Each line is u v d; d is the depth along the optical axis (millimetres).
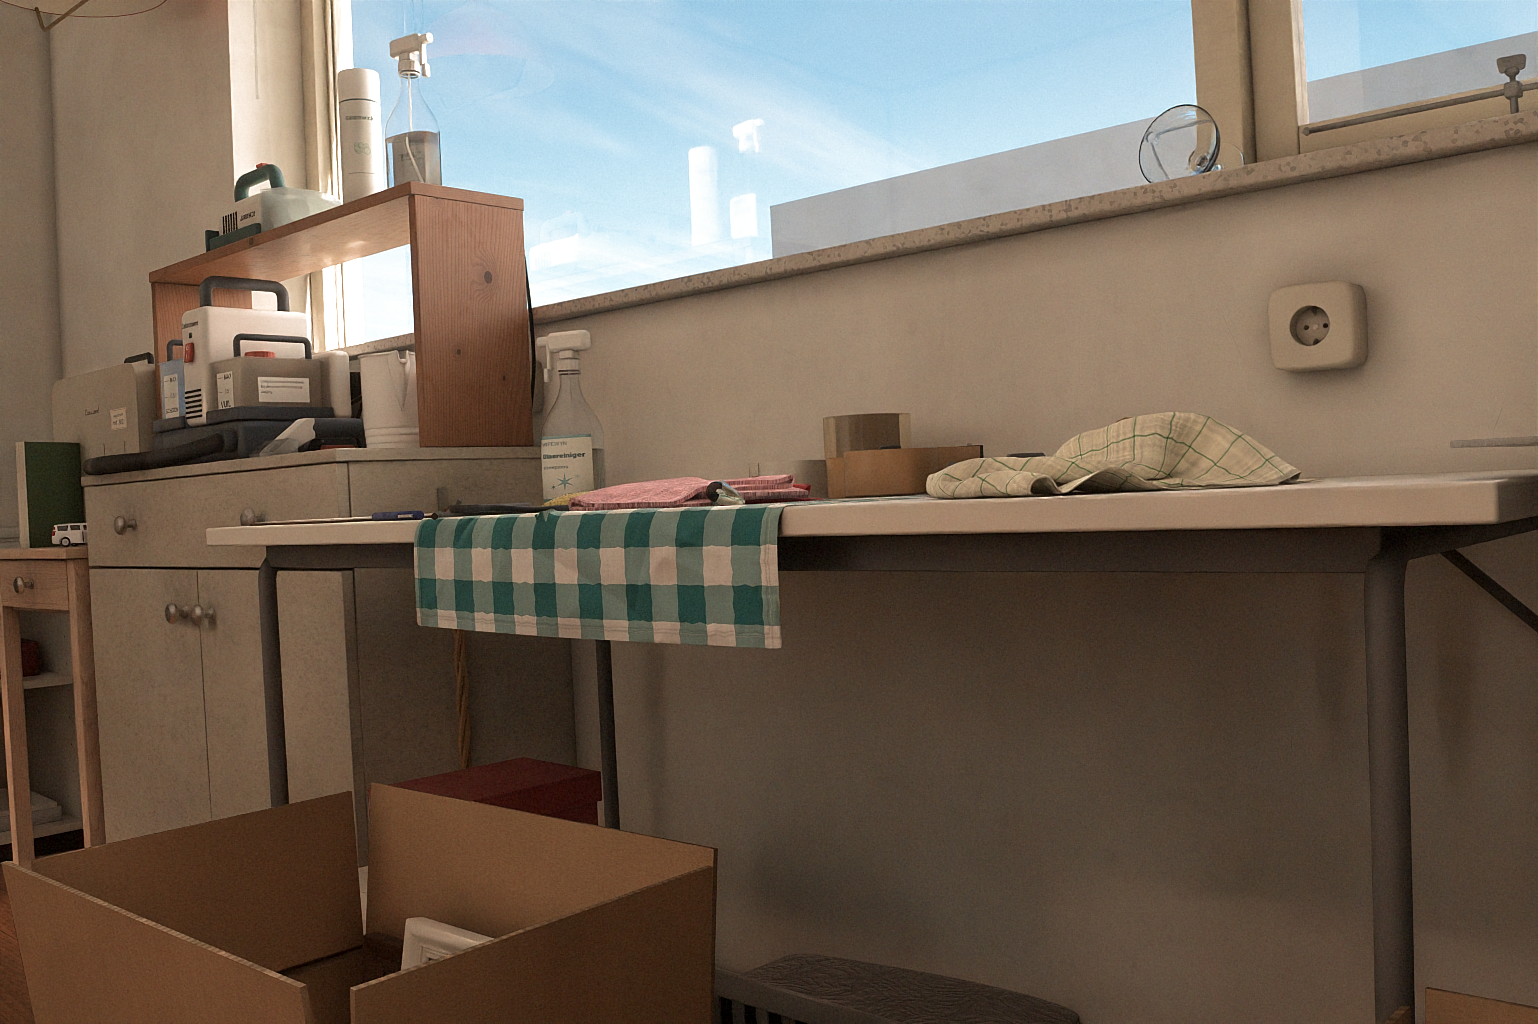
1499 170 1219
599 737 2103
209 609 2106
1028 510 840
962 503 873
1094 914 1535
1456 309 1250
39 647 3223
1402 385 1286
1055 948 1571
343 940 1307
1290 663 1372
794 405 1806
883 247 1653
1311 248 1339
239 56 2838
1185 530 813
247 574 2024
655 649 2009
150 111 3090
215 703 2116
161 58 3042
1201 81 1582
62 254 3476
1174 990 1472
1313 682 1357
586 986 911
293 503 1921
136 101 3139
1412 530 754
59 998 1036
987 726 1622
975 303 1608
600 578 1102
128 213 3189
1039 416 1557
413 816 1286
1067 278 1525
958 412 1631
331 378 2357
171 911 1180
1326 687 1348
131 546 2305
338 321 2937
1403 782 729
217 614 2097
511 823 1189
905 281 1675
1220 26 1563
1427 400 1272
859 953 1771
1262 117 1564
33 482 2602
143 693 2299
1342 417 1326
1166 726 1467
